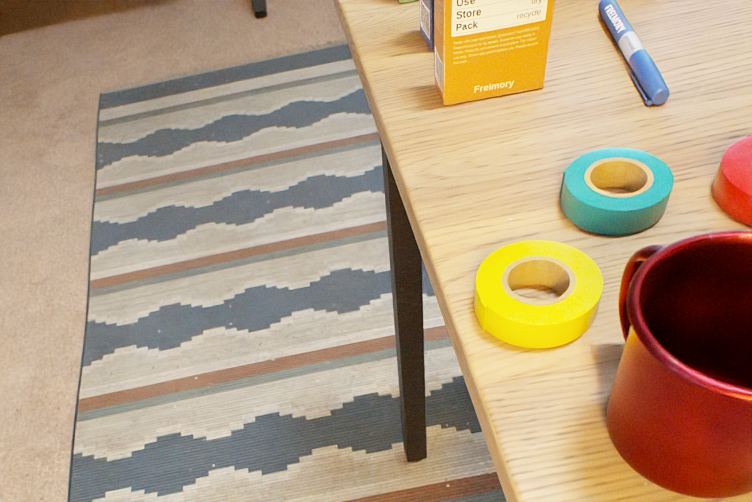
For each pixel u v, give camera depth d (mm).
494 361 361
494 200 434
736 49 497
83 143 1947
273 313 1467
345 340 1399
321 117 1870
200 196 1733
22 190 1850
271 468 1244
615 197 395
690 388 253
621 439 308
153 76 2118
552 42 531
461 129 481
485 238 415
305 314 1454
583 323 355
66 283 1611
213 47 2178
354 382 1335
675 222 403
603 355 354
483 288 367
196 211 1700
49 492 1278
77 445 1327
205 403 1349
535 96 493
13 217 1785
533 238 410
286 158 1782
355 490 1198
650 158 411
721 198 402
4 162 1940
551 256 374
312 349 1396
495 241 412
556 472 319
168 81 2079
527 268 379
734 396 238
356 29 579
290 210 1659
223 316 1480
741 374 329
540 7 451
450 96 493
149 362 1429
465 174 452
